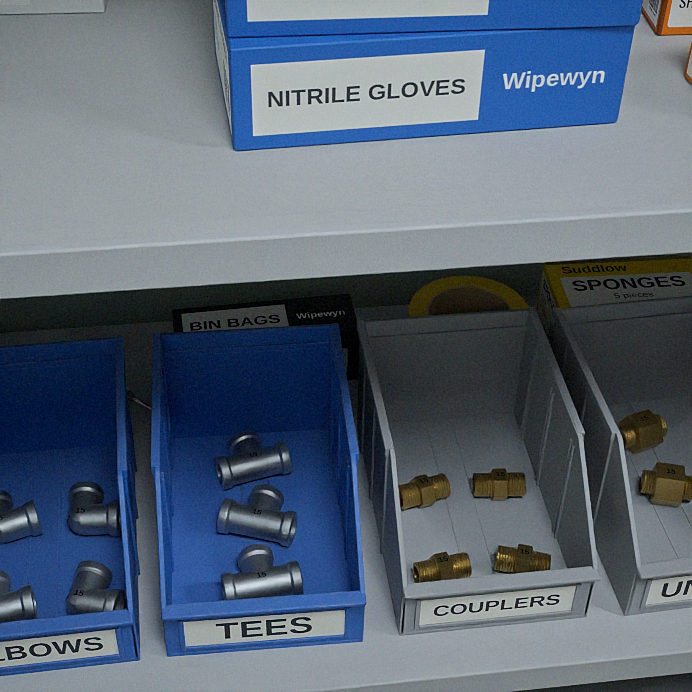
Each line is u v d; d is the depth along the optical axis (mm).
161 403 981
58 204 665
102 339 1026
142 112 740
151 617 966
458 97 707
